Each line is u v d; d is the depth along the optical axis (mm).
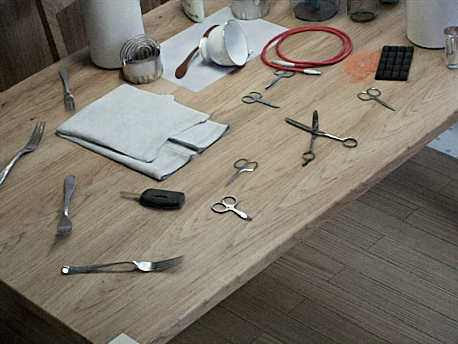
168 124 2220
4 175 2143
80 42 3469
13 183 2130
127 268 1898
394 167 2082
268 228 1944
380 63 2325
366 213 3083
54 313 1826
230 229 1953
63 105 2335
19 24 3279
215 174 2086
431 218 3037
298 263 2947
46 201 2073
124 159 2138
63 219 2013
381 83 2277
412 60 2336
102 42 2391
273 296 2855
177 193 2029
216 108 2265
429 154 3270
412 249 2944
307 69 2349
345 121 2181
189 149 2155
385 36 2426
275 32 2487
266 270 2938
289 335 2738
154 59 2362
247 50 2402
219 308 2840
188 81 2359
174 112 2251
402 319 2741
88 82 2399
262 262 1890
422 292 2810
